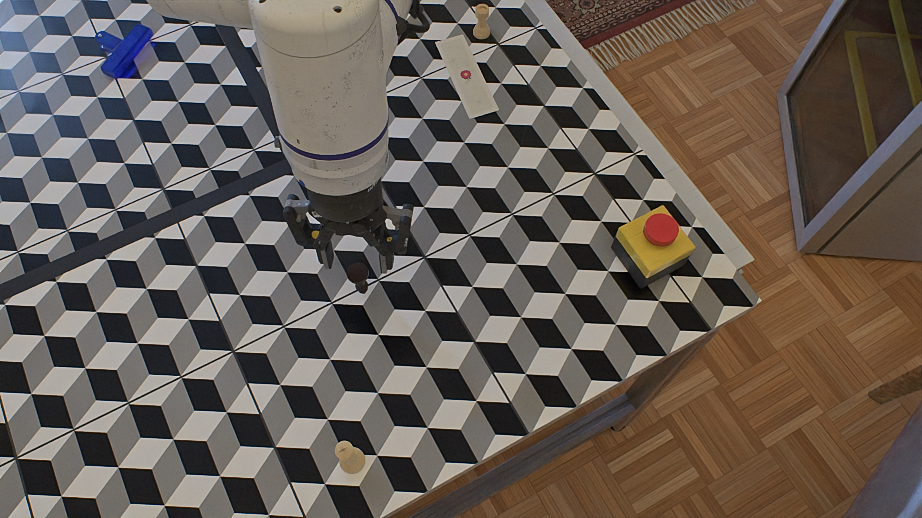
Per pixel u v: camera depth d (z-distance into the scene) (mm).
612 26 2024
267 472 798
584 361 853
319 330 871
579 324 873
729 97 1926
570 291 893
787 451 1519
